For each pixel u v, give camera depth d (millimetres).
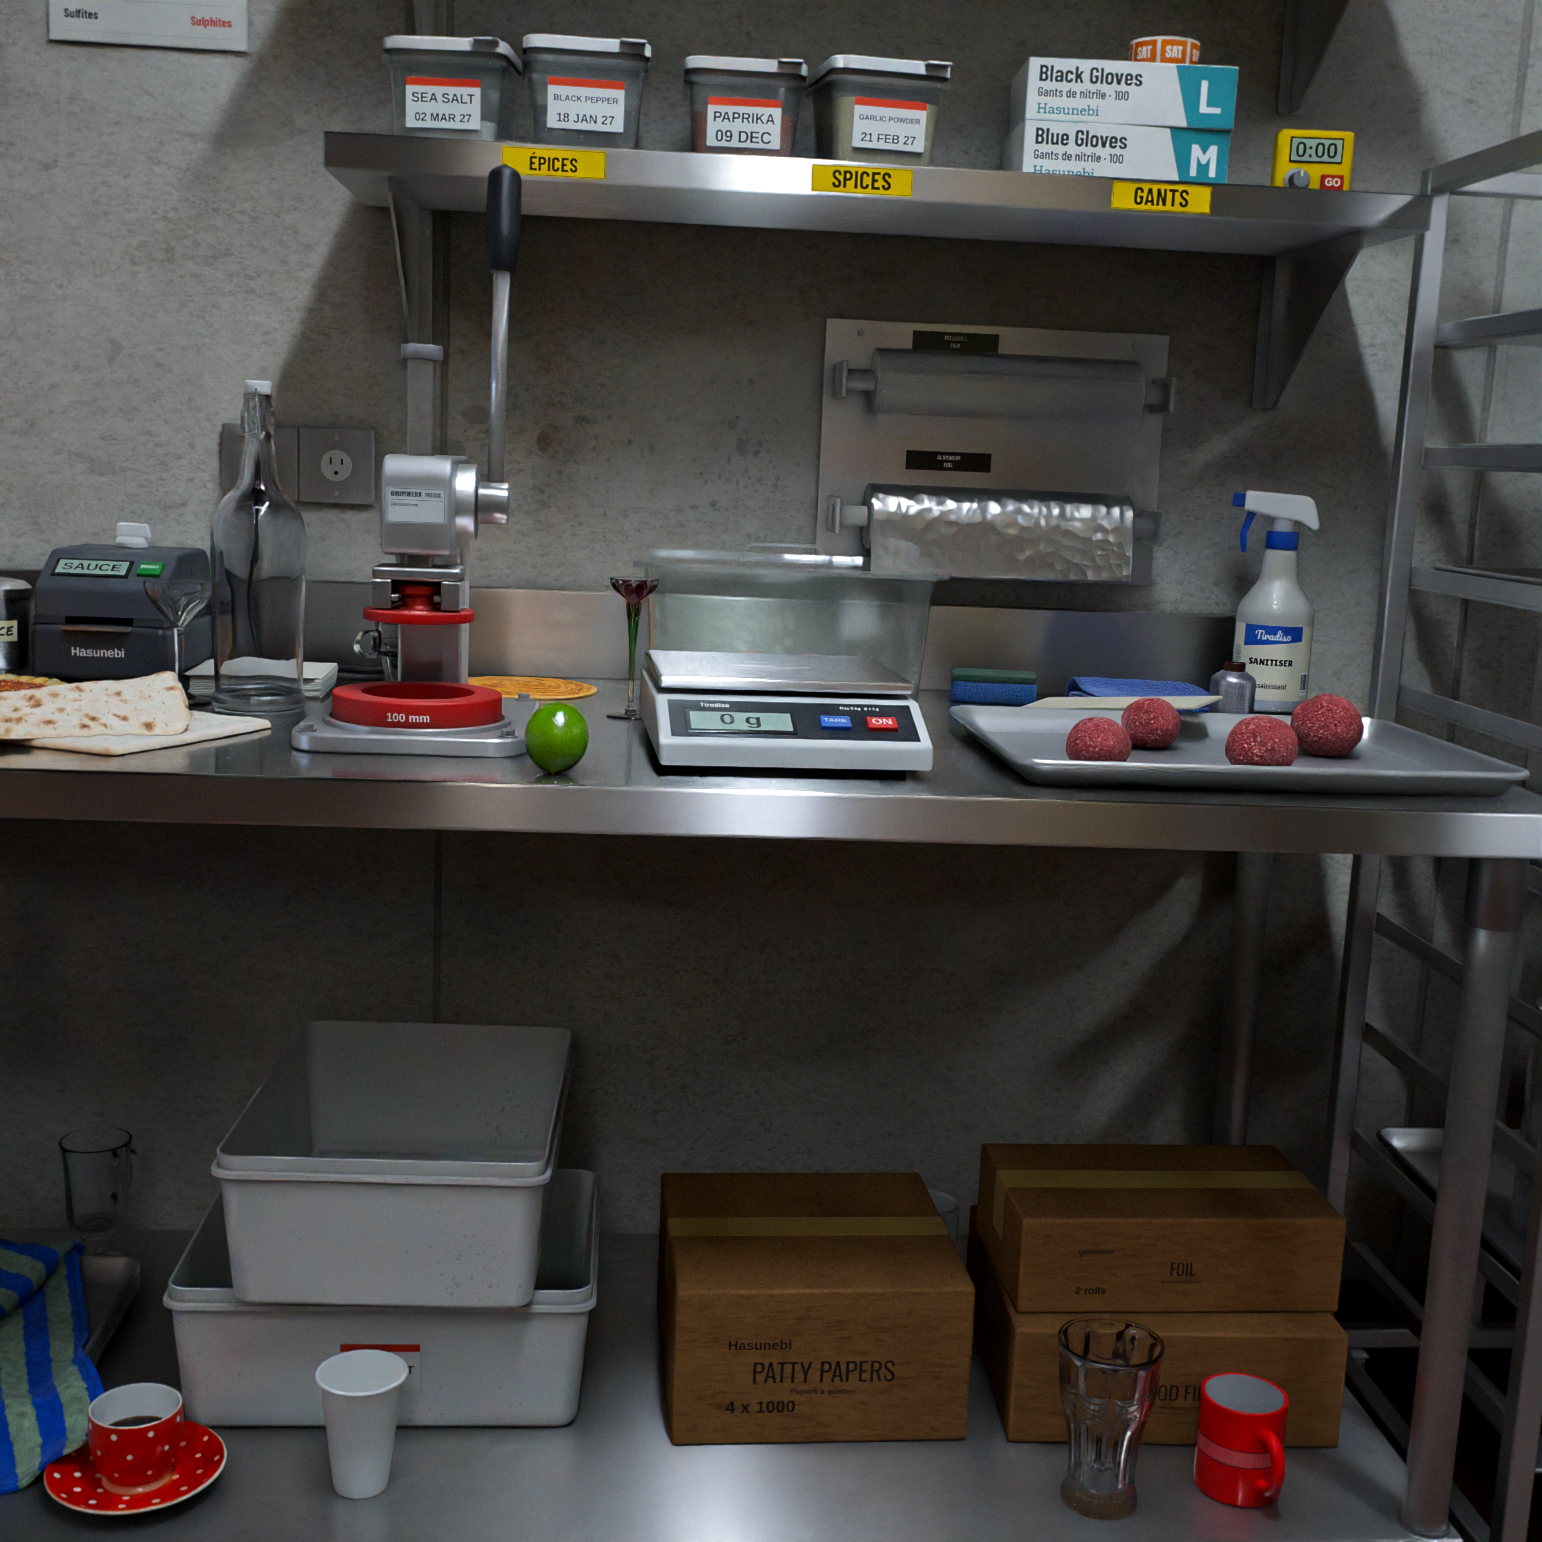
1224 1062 2212
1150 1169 1922
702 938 2198
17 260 2006
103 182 1998
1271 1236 1810
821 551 2121
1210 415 2136
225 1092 2187
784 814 1463
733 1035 2223
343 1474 1640
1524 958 2284
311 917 2158
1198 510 2154
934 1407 1778
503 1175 1660
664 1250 1924
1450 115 2097
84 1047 2164
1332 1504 1707
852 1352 1759
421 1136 2053
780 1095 2241
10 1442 1670
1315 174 1915
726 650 2116
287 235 2023
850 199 1797
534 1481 1686
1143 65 1855
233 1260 1676
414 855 2154
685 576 2122
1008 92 2055
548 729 1469
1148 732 1733
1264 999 2267
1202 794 1528
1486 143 2106
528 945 2184
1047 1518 1664
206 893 2143
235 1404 1745
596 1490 1676
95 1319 1907
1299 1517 1683
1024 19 2043
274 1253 1671
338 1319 1730
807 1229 1877
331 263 2031
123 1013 2161
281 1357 1736
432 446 1581
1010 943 2229
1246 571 2171
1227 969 2204
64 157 1991
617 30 2012
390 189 1783
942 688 2143
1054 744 1759
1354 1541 1651
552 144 1760
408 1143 2053
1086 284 2099
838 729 1531
